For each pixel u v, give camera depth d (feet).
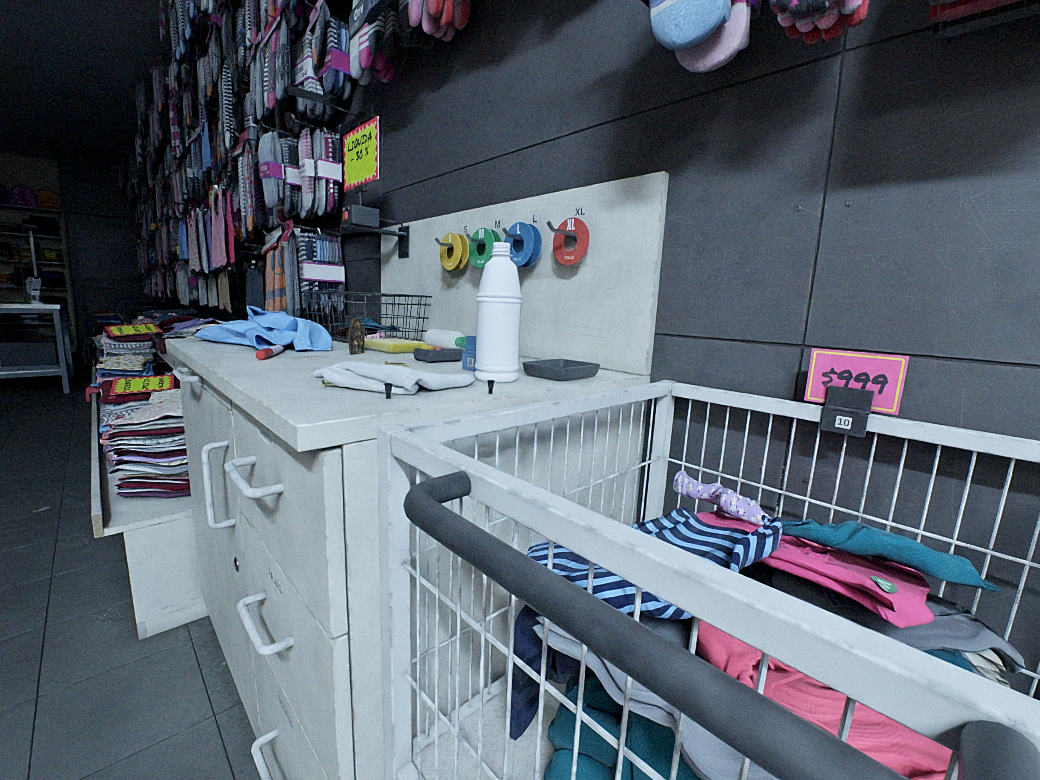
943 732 0.445
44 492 6.483
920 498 1.776
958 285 1.638
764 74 2.043
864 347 1.868
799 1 1.533
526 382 2.187
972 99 1.558
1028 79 1.453
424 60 3.935
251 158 5.212
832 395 1.858
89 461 7.765
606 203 2.657
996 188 1.539
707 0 1.632
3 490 6.466
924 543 1.778
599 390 2.284
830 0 1.485
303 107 5.124
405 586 1.387
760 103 2.061
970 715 0.428
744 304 2.203
